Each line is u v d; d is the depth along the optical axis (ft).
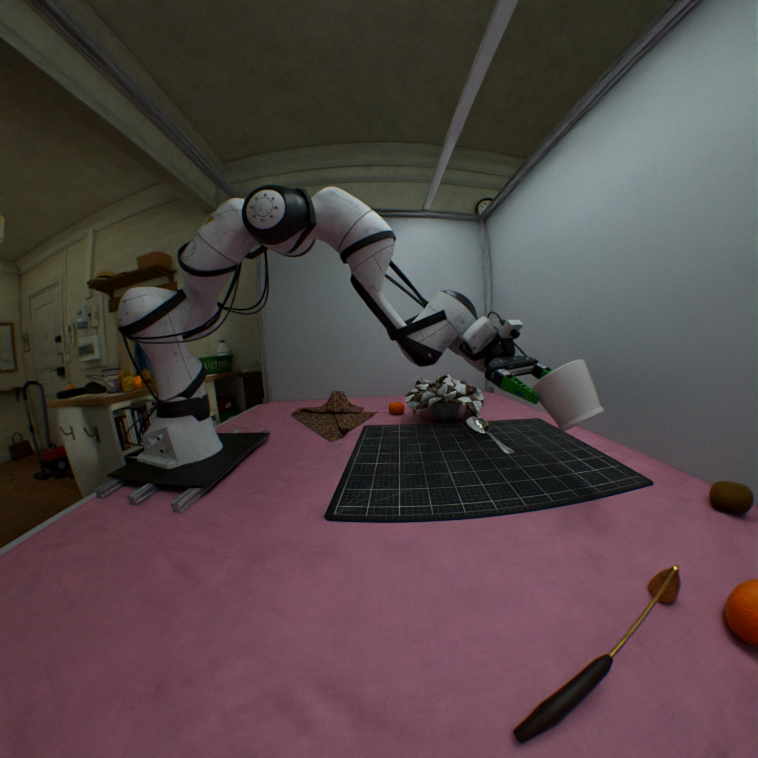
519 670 0.376
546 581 0.632
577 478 1.213
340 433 2.286
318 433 2.296
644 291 1.257
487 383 4.035
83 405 2.042
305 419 2.791
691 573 0.438
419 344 1.557
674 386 1.103
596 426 1.840
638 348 1.378
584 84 2.221
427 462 1.626
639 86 0.673
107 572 0.528
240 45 1.690
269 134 3.838
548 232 2.189
